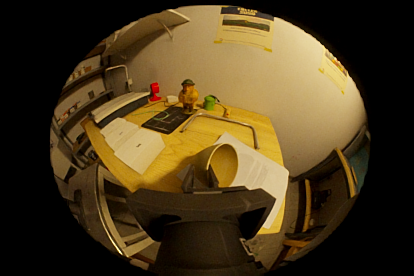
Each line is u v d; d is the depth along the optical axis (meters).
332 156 0.364
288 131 0.522
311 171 0.617
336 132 0.269
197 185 0.188
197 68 0.400
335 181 0.343
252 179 0.207
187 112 0.404
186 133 0.312
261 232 0.100
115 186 0.641
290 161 0.729
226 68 0.363
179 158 0.237
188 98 0.334
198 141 0.289
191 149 0.263
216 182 0.072
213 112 0.449
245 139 0.318
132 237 0.157
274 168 0.234
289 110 0.413
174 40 0.223
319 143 0.436
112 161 0.188
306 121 0.397
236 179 0.206
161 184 0.178
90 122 0.343
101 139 0.241
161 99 0.581
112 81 0.514
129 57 0.295
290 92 0.329
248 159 0.254
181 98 0.332
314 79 0.175
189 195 0.052
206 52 0.299
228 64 0.339
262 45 0.174
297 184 0.870
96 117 0.219
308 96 0.279
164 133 0.299
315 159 0.559
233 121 0.380
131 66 0.391
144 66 0.405
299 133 0.487
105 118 0.260
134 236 0.179
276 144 0.318
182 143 0.277
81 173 0.103
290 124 0.477
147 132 0.216
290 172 0.862
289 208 0.626
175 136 0.297
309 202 0.482
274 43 0.130
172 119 0.367
